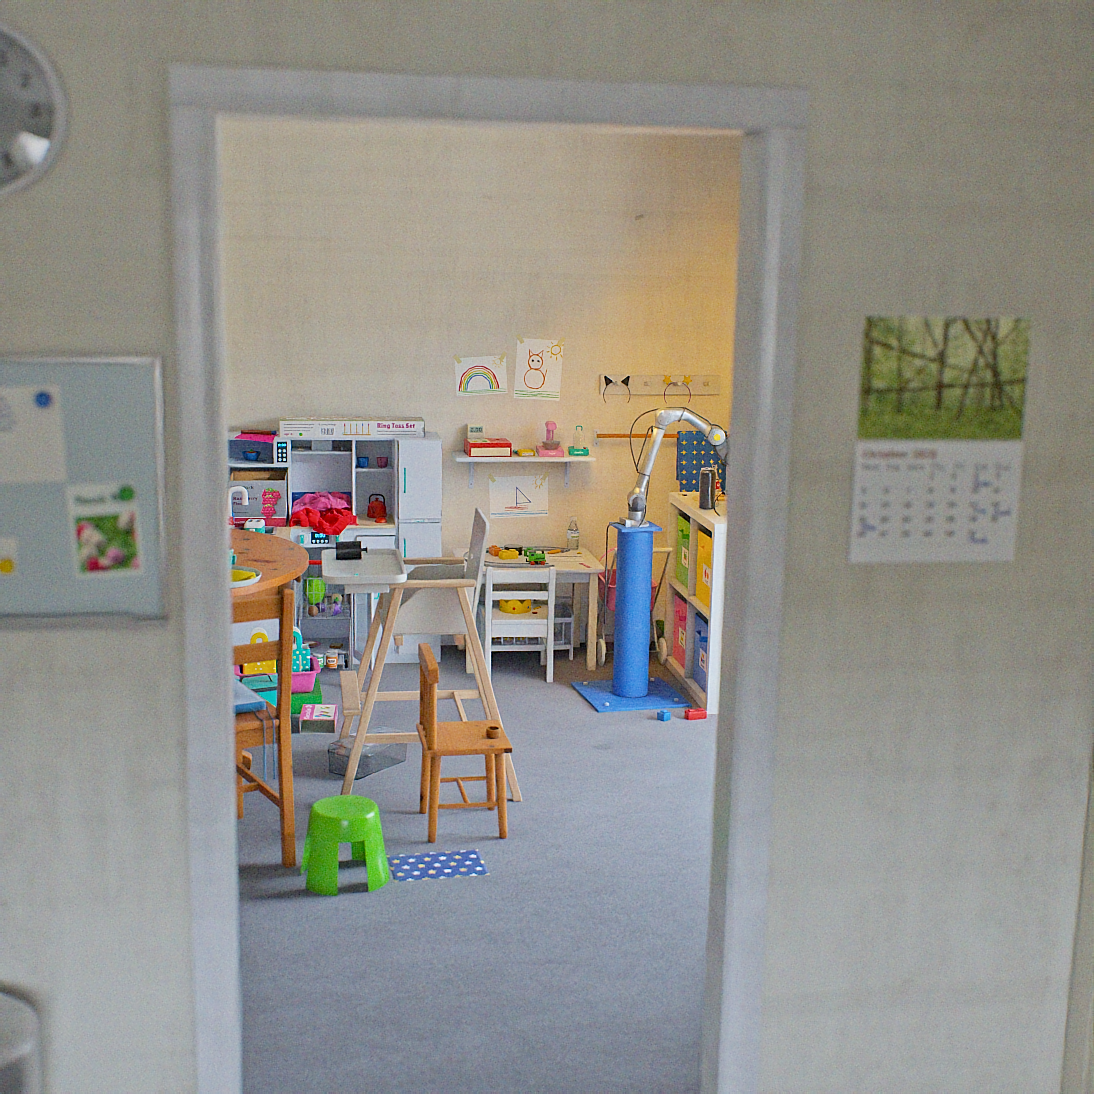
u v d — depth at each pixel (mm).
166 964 2520
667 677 6492
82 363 2302
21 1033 2286
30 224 2260
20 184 2205
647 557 6050
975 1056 2794
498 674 6486
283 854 4437
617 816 4889
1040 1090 2831
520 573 6276
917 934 2726
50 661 2392
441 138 6514
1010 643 2641
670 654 6691
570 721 5861
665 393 6866
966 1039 2784
